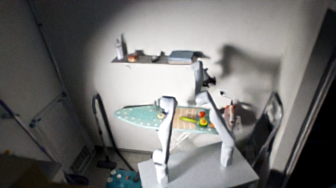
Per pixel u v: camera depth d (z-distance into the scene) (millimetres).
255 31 1808
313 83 1385
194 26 1882
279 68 1898
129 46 2112
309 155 2806
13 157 523
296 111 1524
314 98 1457
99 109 2682
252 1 1687
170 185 1702
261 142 2023
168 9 1843
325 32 1207
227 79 2111
